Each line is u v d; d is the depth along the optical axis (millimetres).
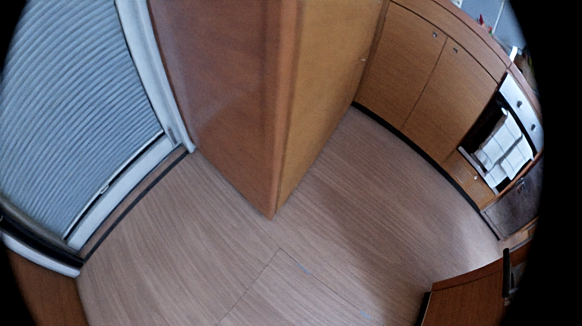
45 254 222
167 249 608
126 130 622
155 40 457
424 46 568
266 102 265
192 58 357
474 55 335
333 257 617
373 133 1035
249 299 527
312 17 195
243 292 541
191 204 739
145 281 509
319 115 478
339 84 517
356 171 859
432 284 415
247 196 673
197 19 258
